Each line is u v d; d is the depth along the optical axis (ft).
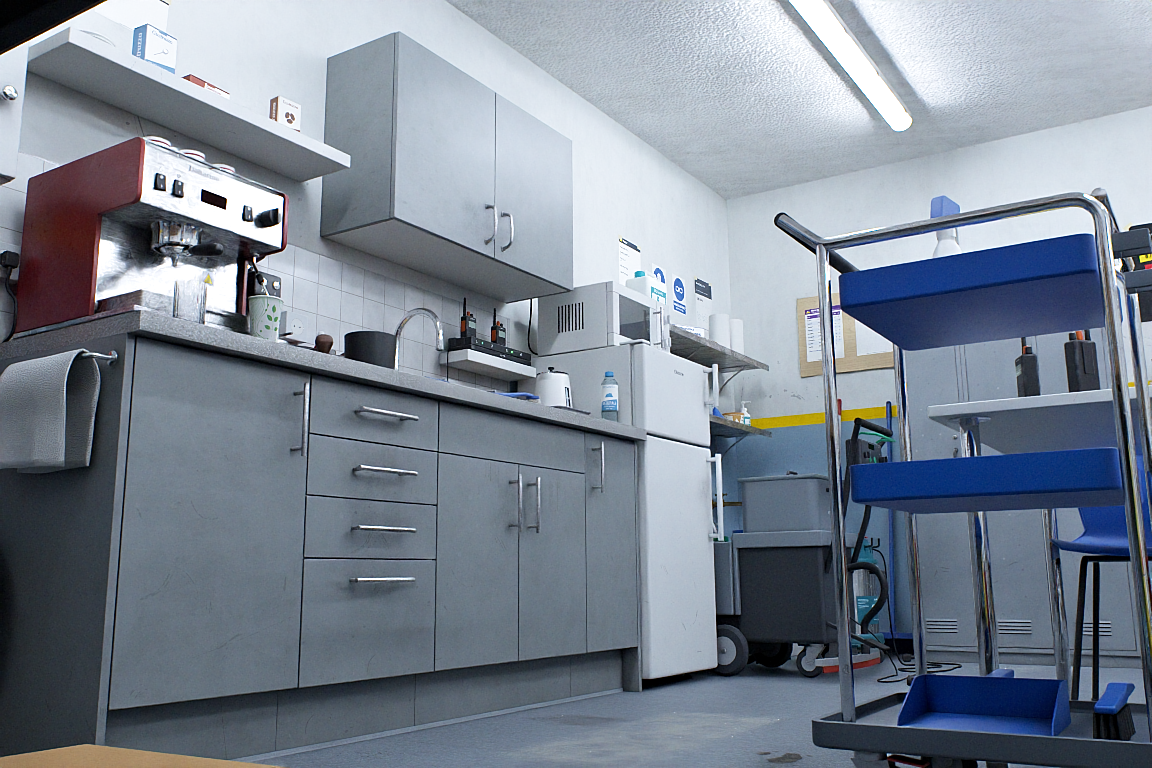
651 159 17.566
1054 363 14.963
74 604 6.491
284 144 9.696
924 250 17.858
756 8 13.366
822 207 19.016
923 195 18.020
